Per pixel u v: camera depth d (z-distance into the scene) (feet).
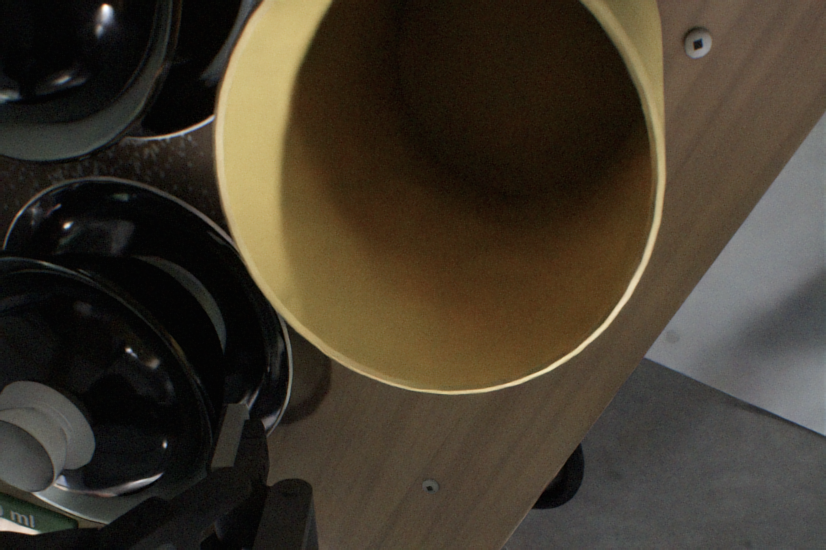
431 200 0.770
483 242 0.740
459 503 1.110
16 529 1.396
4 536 0.693
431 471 1.089
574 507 4.613
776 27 0.701
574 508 4.617
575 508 4.615
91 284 0.789
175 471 0.882
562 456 1.022
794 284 3.537
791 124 0.742
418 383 0.561
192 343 0.836
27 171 0.972
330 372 1.035
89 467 0.848
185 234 0.926
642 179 0.565
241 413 0.838
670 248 0.836
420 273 0.676
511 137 0.798
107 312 0.784
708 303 3.682
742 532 4.425
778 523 4.333
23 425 0.763
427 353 0.590
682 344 3.830
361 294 0.619
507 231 0.757
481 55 0.761
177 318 0.831
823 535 4.306
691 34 0.717
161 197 0.859
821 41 0.699
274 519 0.696
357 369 0.564
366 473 1.120
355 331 0.586
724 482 4.266
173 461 0.865
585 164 0.795
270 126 0.551
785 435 4.018
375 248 0.666
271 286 0.547
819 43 0.701
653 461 4.300
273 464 1.154
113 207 0.921
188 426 0.846
